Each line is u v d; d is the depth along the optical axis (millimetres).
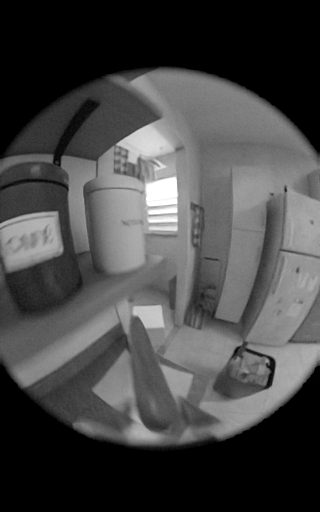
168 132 571
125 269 156
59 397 121
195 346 1130
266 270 917
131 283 137
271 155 709
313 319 484
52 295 73
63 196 79
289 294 638
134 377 78
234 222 1003
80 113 68
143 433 87
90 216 130
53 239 73
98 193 118
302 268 532
